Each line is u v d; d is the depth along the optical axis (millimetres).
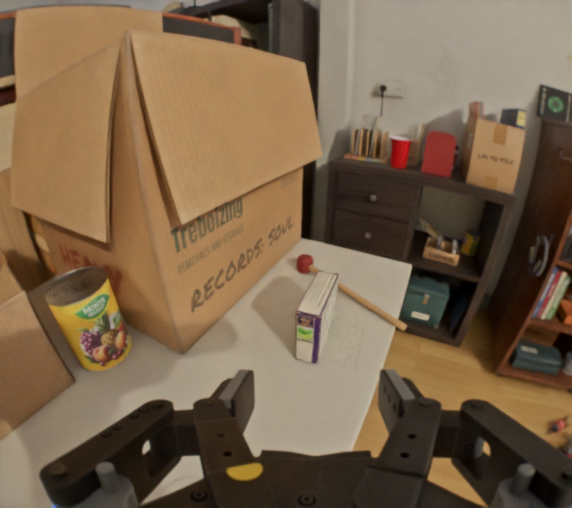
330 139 1437
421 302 1324
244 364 323
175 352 334
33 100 253
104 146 193
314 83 1389
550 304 867
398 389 108
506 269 1287
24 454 183
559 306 916
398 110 1303
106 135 190
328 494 54
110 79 178
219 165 266
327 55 1234
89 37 362
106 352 291
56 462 52
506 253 1332
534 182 1046
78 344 271
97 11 349
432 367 1183
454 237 1449
